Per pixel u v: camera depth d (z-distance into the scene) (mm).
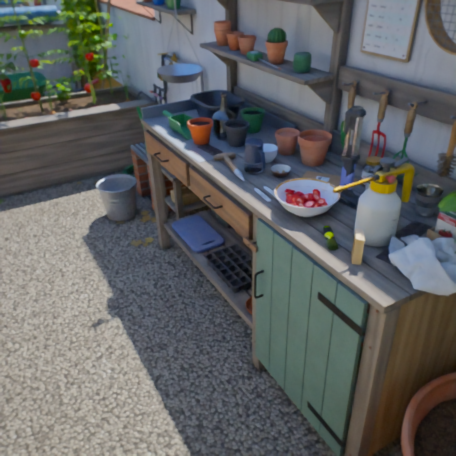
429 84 1598
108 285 2670
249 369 2127
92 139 3761
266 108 2437
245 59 2165
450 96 1502
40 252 2974
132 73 4260
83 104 4040
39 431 1901
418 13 1555
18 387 2087
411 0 1557
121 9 3969
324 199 1625
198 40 2956
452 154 1506
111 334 2339
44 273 2786
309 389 1693
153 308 2492
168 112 2407
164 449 1815
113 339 2310
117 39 4348
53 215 3371
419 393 1420
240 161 2023
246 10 2407
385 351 1327
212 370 2128
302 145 1910
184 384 2067
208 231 2714
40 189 3727
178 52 3267
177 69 2832
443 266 1289
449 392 1482
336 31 1814
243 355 2198
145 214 3344
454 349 1620
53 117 3556
